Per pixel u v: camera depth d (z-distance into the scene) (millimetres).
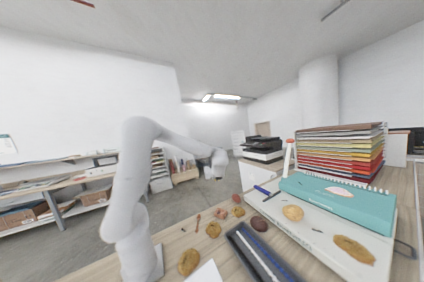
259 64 2972
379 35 2390
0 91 1488
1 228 1305
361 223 380
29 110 1607
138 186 286
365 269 278
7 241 1334
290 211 437
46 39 1658
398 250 343
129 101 2173
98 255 1038
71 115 1808
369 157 701
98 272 372
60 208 1530
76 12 1413
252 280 311
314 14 1776
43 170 1689
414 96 2337
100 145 1992
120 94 2102
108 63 2004
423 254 328
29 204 1500
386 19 2013
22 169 1596
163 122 2487
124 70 2118
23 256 1112
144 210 361
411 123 2428
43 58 1651
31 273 945
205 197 1816
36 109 1637
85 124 1890
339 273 296
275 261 348
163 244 447
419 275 286
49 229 1462
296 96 4311
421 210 989
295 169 1047
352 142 725
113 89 2051
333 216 444
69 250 1123
